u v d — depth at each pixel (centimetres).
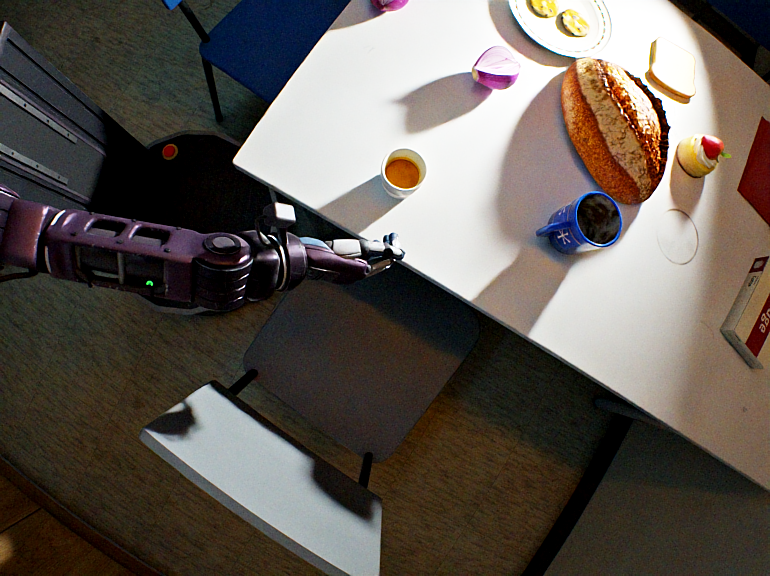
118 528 125.3
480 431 135.7
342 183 63.5
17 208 33.6
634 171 60.0
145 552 125.3
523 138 65.9
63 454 126.0
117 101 136.2
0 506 98.0
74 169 66.9
